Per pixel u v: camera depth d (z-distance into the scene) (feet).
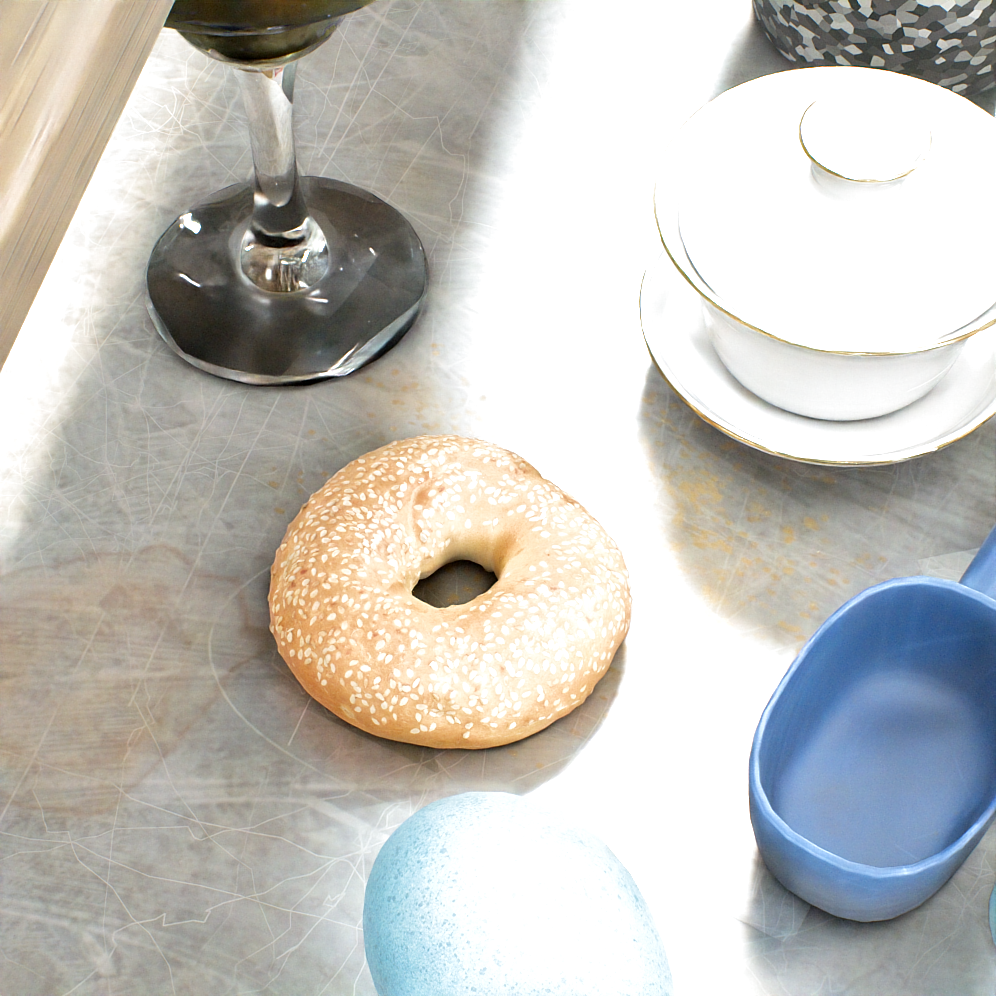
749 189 1.926
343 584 1.849
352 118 2.300
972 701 1.861
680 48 2.363
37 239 1.075
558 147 2.276
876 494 2.020
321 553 1.867
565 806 1.833
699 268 1.908
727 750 1.864
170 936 1.764
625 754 1.861
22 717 1.881
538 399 2.083
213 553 1.980
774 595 1.955
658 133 2.288
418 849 1.615
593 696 1.894
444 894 1.580
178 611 1.944
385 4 2.402
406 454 1.935
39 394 2.086
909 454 1.937
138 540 1.988
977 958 1.755
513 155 2.270
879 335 1.860
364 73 2.339
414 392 2.088
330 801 1.835
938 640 1.860
